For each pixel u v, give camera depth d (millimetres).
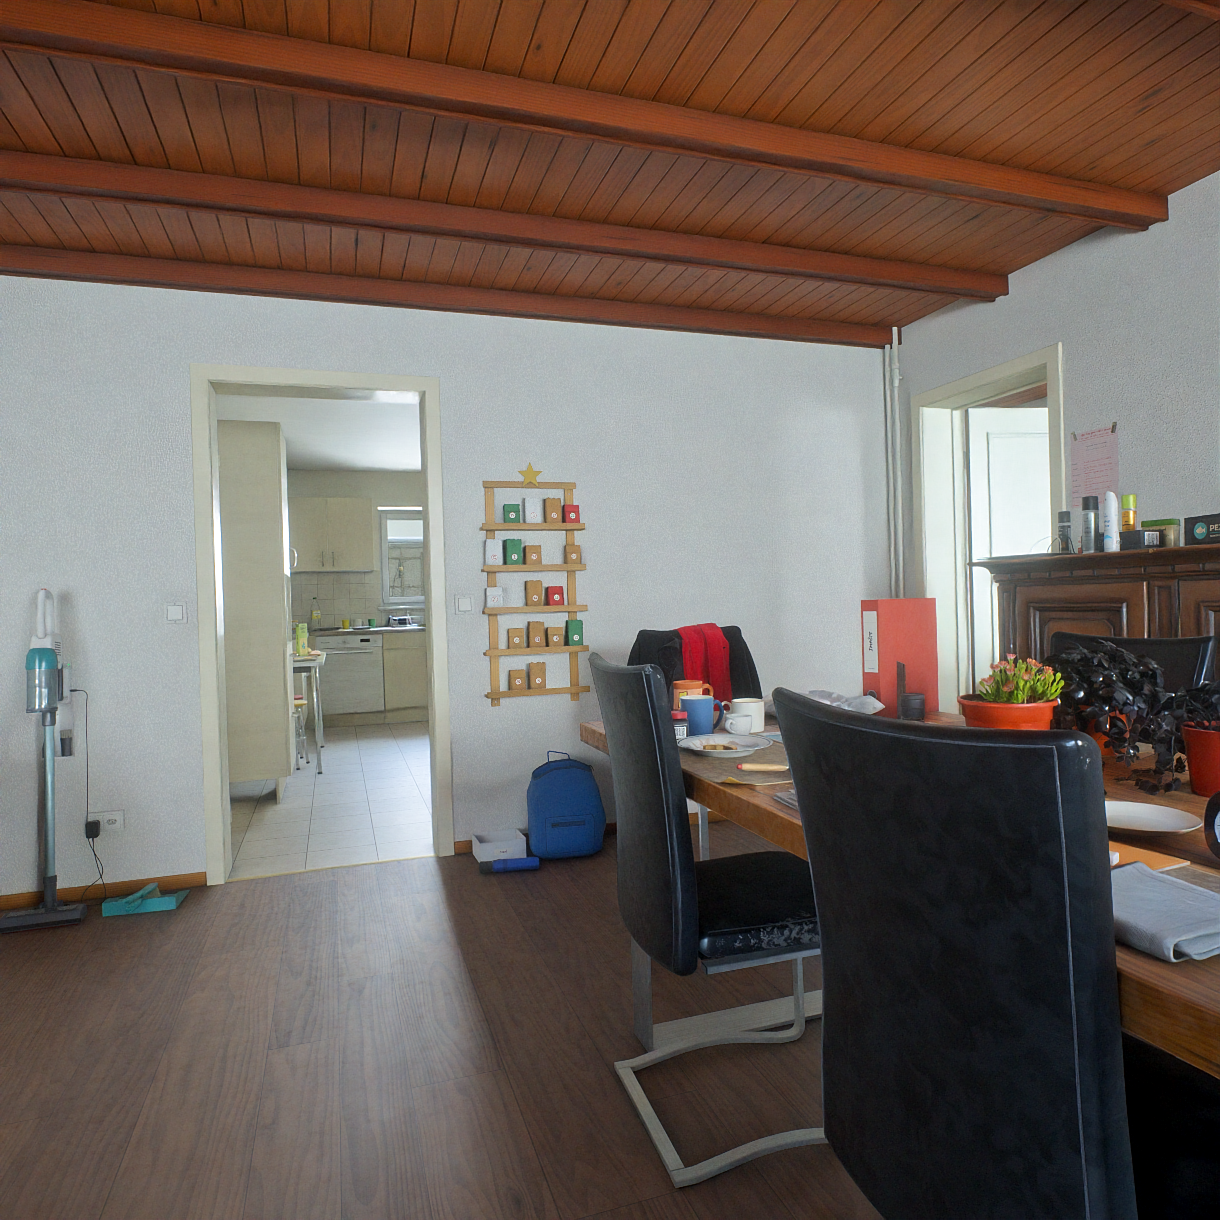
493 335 3652
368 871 3387
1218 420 2740
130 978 2446
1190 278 2813
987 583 4165
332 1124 1724
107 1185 1555
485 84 2099
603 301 3717
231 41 1908
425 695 7784
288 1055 1998
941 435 4151
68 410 3126
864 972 931
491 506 3637
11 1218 1474
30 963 2570
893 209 2924
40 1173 1593
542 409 3724
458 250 3163
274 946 2653
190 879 3249
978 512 4158
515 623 3684
